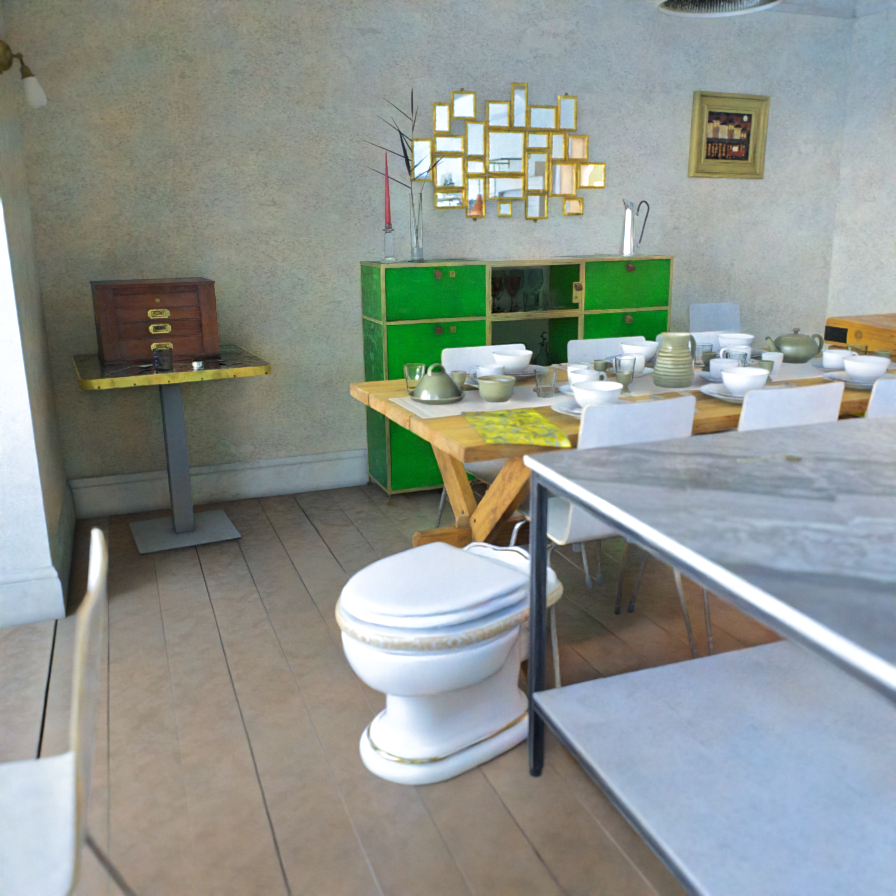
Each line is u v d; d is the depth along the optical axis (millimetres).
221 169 3814
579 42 4272
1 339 2689
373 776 2073
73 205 3638
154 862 1802
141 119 3656
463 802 1976
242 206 3881
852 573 1243
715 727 1855
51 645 2743
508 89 4197
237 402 4075
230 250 3906
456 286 3928
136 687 2486
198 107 3724
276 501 4136
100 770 2109
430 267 3863
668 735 1829
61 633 2822
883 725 1855
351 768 2104
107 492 3936
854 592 1180
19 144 3401
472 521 2689
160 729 2277
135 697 2433
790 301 5107
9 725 2304
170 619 2912
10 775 1375
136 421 3931
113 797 2009
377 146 4035
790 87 4767
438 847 1835
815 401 2429
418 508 4019
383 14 3909
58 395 3788
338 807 1964
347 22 3862
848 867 1451
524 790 2015
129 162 3677
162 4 3585
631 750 1779
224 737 2238
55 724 2306
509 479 2413
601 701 1961
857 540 1369
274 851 1829
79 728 1064
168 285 3473
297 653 2671
